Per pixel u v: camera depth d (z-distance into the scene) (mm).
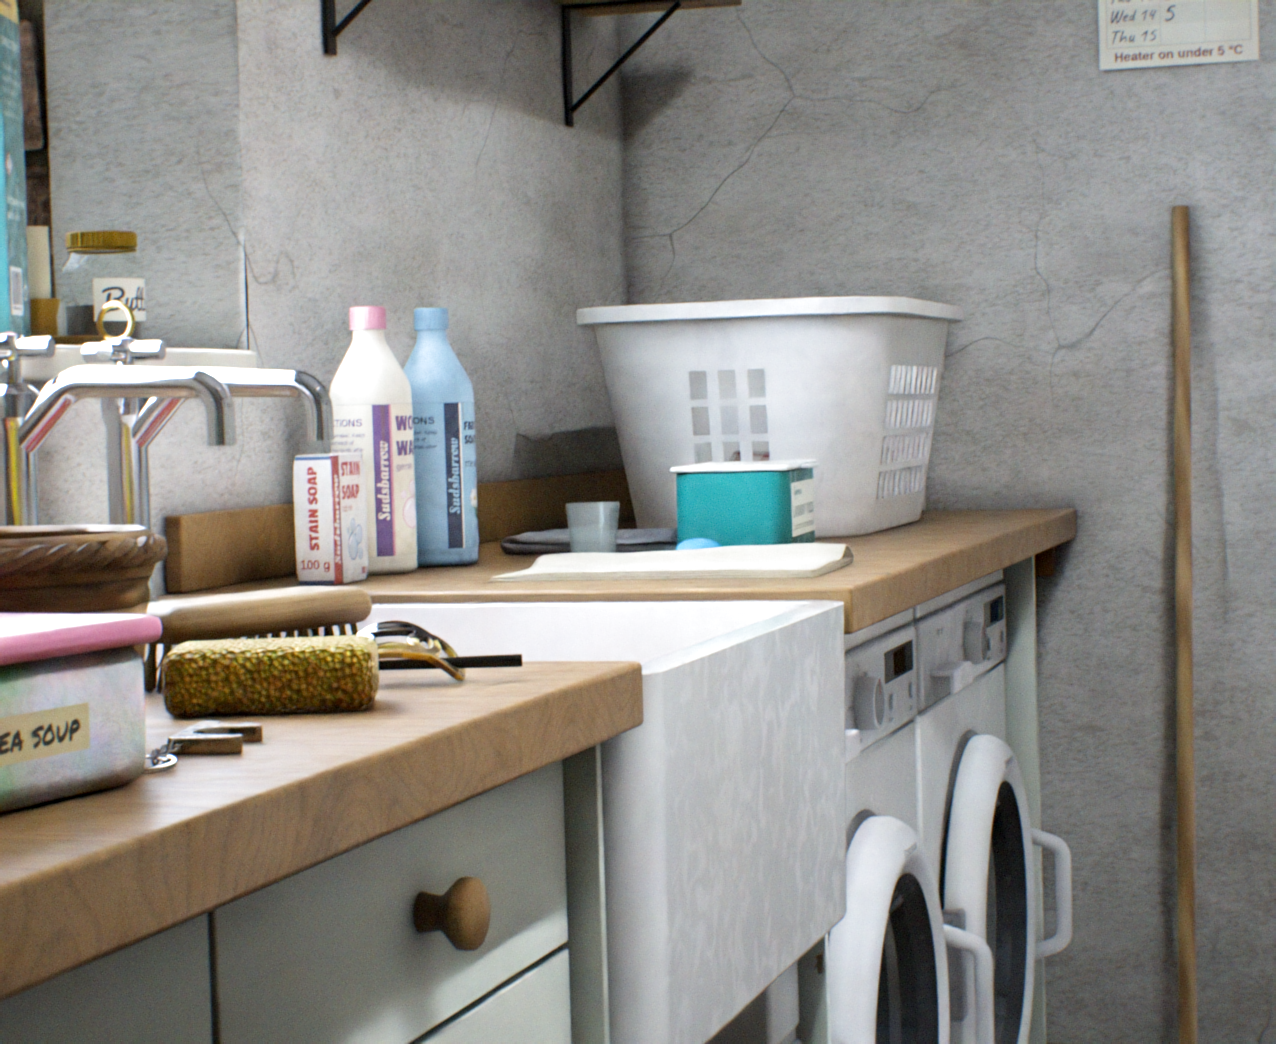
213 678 1372
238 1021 1177
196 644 1410
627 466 3093
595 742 1522
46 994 1015
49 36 2605
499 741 1364
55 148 2609
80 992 1040
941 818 2959
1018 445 3633
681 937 1692
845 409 2991
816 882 2065
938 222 3653
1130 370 3584
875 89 3668
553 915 1599
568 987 1624
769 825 1919
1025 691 3419
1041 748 3643
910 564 2479
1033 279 3619
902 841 2511
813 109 3694
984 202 3634
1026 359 3624
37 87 2614
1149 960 3617
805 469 2804
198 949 1140
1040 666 3641
